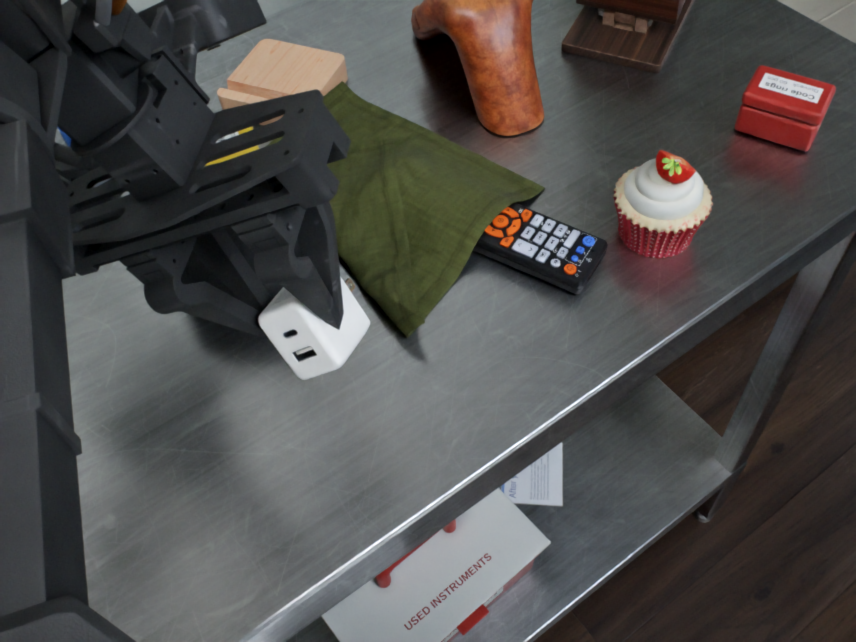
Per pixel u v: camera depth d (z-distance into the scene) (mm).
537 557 1140
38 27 258
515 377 543
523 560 1052
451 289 590
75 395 551
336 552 476
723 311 590
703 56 738
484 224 598
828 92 639
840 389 1506
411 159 645
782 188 635
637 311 570
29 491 154
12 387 168
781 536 1346
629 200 577
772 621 1266
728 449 1174
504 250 589
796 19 765
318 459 513
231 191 316
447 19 653
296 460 513
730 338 1585
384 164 645
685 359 1561
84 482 511
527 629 1083
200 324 582
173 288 373
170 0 363
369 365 554
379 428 524
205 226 346
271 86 704
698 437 1240
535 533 1072
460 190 620
